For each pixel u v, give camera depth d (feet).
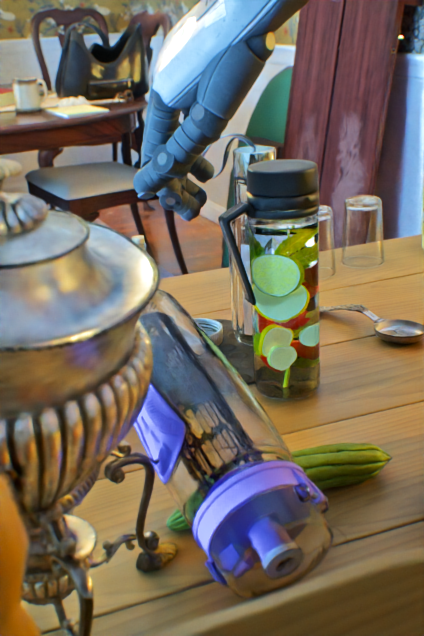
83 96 10.656
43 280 1.548
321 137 10.299
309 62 10.518
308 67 10.542
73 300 1.589
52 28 17.156
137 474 2.513
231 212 2.694
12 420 1.476
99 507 2.365
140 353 1.733
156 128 2.420
